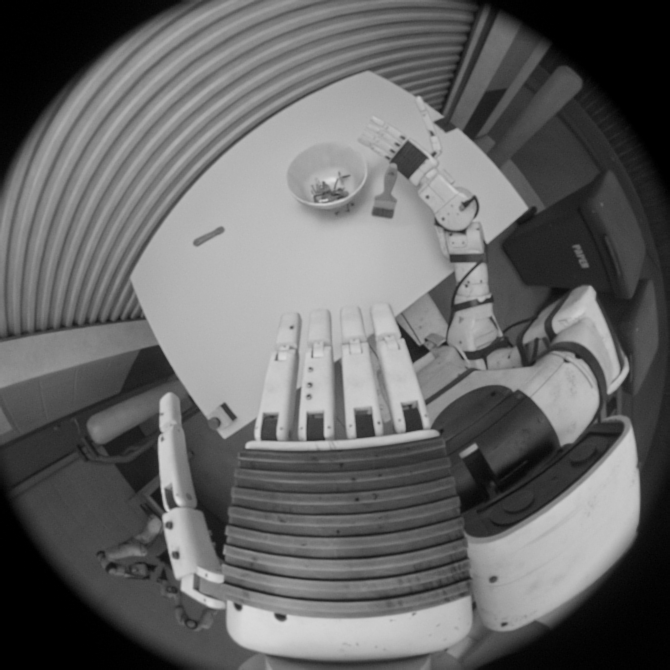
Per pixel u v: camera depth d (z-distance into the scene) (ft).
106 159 0.741
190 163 1.607
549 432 0.349
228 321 1.924
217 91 0.931
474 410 0.582
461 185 1.455
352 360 0.342
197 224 1.830
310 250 1.734
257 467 0.200
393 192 1.566
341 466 0.197
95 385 2.165
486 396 0.586
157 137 0.988
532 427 0.386
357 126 1.478
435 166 0.992
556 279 2.446
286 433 0.269
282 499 0.168
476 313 1.268
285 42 0.672
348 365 0.336
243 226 1.774
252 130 1.721
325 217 1.676
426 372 1.330
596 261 1.328
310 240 1.722
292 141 1.581
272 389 0.316
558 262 2.171
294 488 0.181
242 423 2.076
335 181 1.580
